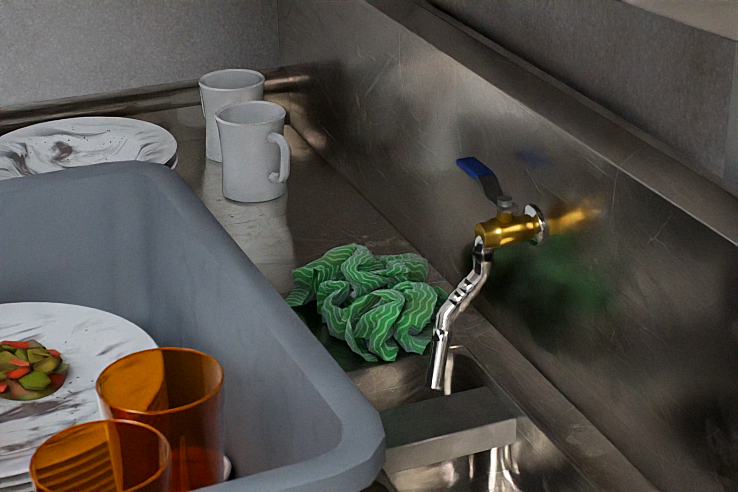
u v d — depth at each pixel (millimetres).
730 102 960
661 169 990
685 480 1016
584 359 1134
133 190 1204
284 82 1774
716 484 976
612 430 1110
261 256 1444
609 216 1052
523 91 1166
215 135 1672
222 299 1029
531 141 1154
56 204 1188
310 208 1554
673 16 681
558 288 1156
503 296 1264
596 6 1112
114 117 1675
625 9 1072
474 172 1184
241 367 1001
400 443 1144
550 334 1186
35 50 1706
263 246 1466
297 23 1699
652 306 1016
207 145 1692
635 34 1064
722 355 940
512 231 1155
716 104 980
